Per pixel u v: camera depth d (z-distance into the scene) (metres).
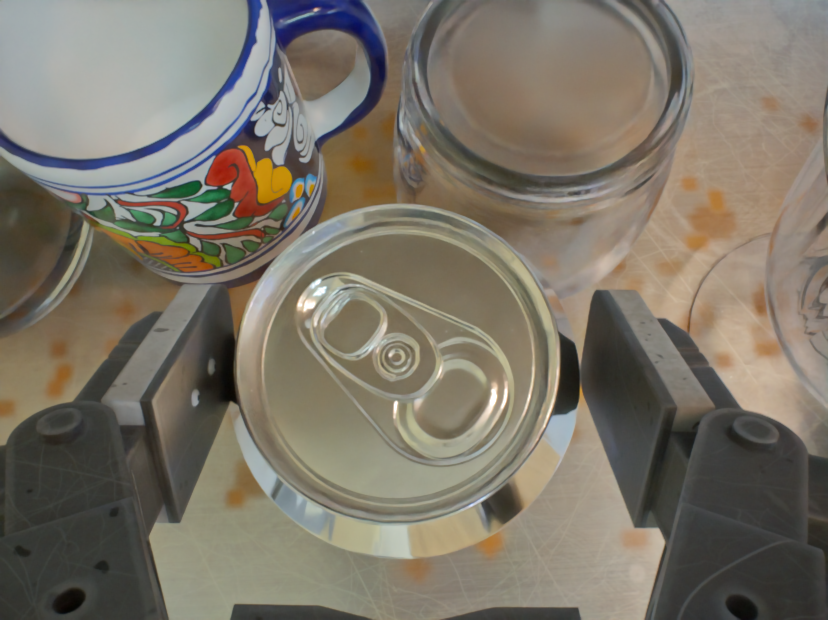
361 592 0.211
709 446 0.073
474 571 0.211
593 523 0.213
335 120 0.234
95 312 0.244
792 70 0.259
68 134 0.212
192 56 0.233
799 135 0.250
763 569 0.052
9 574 0.051
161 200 0.172
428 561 0.213
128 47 0.219
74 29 0.200
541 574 0.210
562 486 0.217
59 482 0.067
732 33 0.265
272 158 0.192
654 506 0.089
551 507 0.216
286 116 0.192
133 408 0.082
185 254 0.207
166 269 0.223
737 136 0.251
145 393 0.083
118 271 0.248
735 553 0.054
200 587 0.214
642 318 0.102
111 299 0.245
